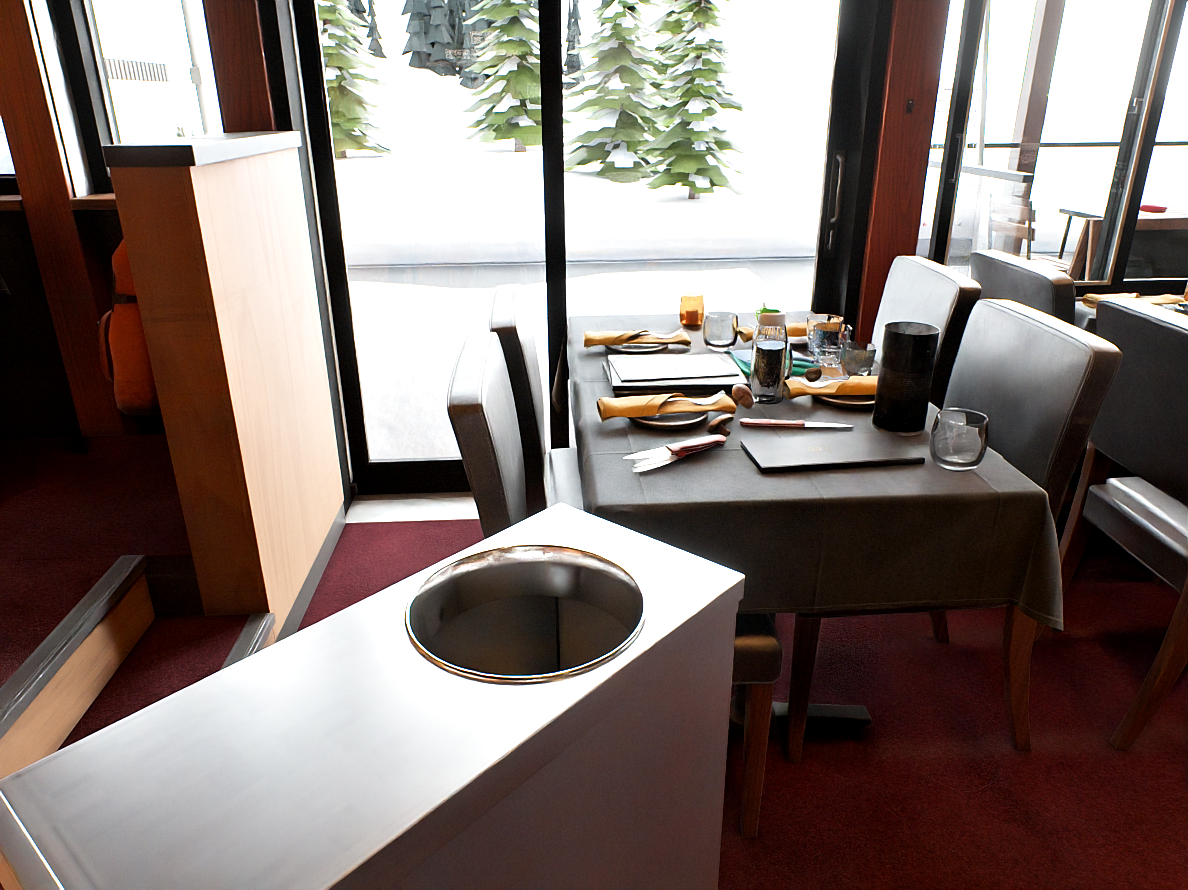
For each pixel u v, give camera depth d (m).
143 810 0.712
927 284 2.209
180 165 1.690
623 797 0.963
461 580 1.093
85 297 2.582
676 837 1.098
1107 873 1.578
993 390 1.799
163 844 0.680
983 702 2.027
